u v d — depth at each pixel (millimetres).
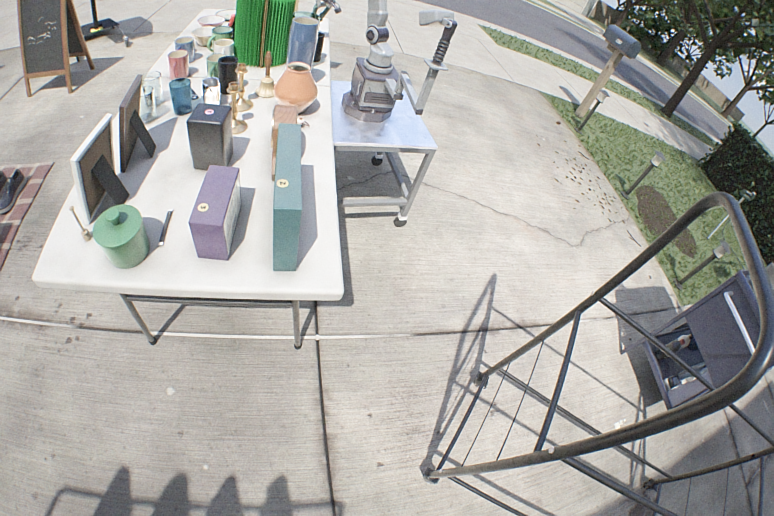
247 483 1017
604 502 1255
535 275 2013
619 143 3953
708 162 4982
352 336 1487
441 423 1351
